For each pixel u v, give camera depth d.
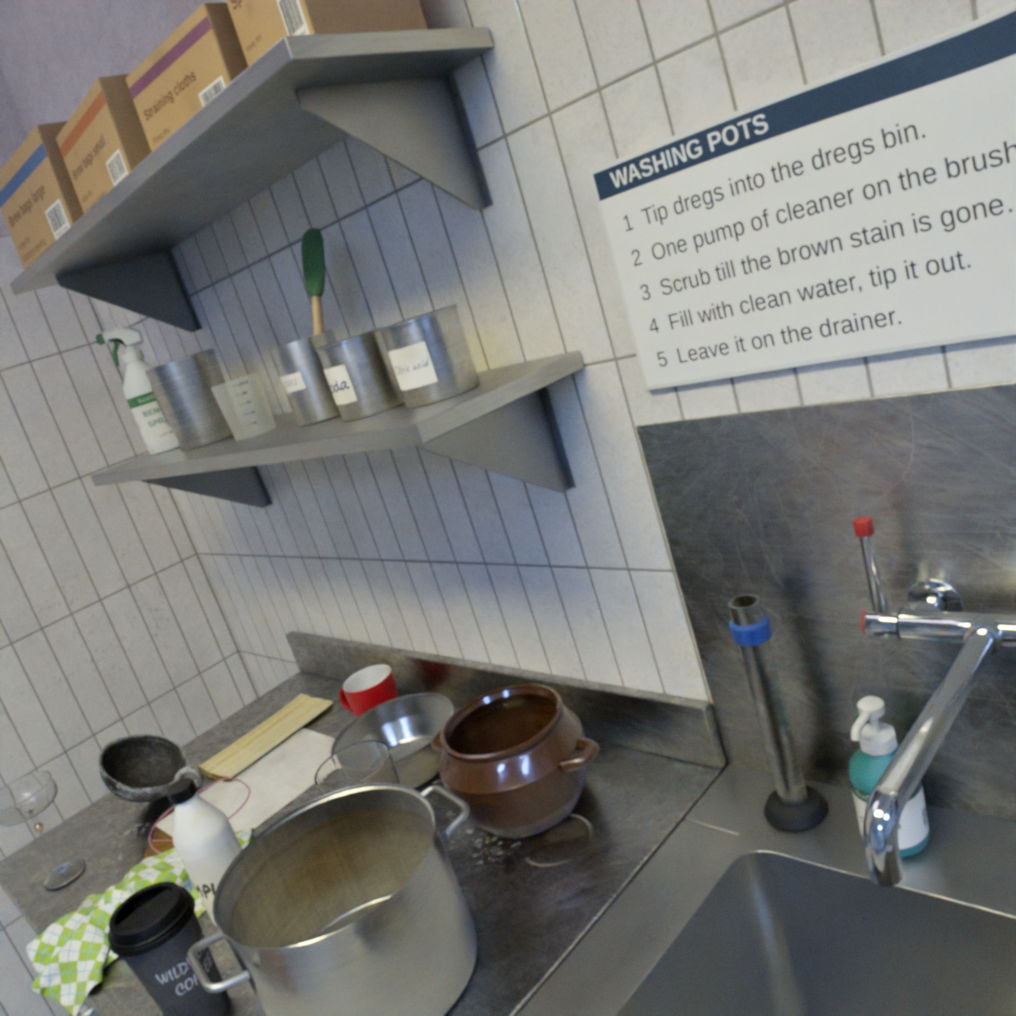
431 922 0.819
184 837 1.026
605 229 0.880
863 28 0.651
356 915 1.010
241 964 0.811
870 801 0.565
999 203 0.628
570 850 1.008
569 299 0.959
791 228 0.748
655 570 1.035
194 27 0.891
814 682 0.932
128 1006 0.970
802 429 0.822
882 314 0.725
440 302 1.105
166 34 1.282
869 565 0.776
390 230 1.115
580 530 1.095
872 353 0.744
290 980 0.772
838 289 0.742
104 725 1.864
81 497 1.844
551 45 0.847
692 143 0.779
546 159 0.906
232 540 1.855
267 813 1.304
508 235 0.983
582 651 1.190
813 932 0.908
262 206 1.288
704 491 0.929
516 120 0.912
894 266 0.702
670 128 0.798
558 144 0.889
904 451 0.762
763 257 0.777
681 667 1.070
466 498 1.232
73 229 1.155
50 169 1.213
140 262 1.497
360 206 1.137
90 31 1.432
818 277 0.750
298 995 0.777
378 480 1.371
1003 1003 0.771
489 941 0.908
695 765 1.089
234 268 1.411
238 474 1.616
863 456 0.791
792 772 0.919
